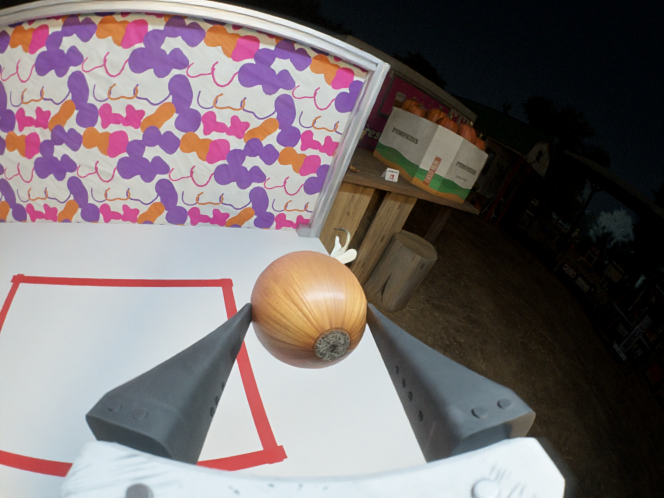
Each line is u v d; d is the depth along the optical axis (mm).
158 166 594
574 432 1341
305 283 139
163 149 573
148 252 596
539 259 6003
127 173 559
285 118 669
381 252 1995
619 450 1101
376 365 582
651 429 1362
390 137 1902
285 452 357
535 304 3277
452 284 2746
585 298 5367
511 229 7428
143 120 499
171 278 566
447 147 1555
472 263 3500
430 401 66
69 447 189
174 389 62
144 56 399
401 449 416
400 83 3858
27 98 270
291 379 484
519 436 51
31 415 177
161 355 410
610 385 2138
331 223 1611
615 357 2917
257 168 733
